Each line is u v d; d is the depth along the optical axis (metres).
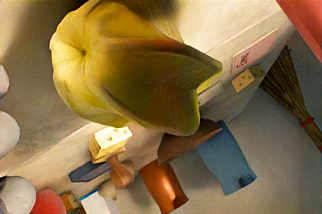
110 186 0.775
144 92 0.122
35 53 0.158
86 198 0.826
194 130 0.171
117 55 0.107
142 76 0.115
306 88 1.139
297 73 1.152
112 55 0.107
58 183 0.489
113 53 0.107
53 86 0.199
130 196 1.152
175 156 0.673
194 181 1.133
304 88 1.140
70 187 0.585
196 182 1.131
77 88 0.111
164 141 0.587
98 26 0.108
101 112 0.145
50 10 0.136
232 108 0.853
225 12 0.241
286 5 0.060
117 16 0.111
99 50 0.106
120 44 0.107
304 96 1.136
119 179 0.403
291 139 1.116
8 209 0.104
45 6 0.133
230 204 1.105
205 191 1.122
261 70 0.493
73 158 0.397
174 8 0.193
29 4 0.127
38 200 0.440
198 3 0.204
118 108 0.119
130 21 0.113
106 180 0.783
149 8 0.148
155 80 0.125
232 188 0.907
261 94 1.156
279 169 1.104
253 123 1.142
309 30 0.058
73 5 0.141
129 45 0.108
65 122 0.268
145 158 0.809
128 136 0.355
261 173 1.109
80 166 0.464
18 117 0.212
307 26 0.058
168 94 0.144
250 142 1.132
